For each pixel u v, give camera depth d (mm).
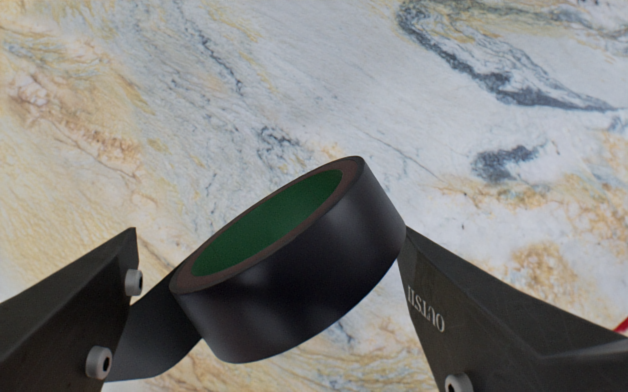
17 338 61
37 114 225
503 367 66
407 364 173
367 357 174
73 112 227
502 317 71
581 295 191
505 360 66
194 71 248
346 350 175
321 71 254
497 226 210
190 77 245
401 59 262
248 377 166
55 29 255
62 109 228
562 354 58
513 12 288
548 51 273
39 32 253
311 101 243
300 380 167
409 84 253
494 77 259
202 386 163
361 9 281
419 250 99
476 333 75
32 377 61
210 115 234
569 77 262
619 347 50
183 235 198
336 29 271
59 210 198
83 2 268
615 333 62
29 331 63
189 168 217
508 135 239
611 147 237
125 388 159
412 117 241
